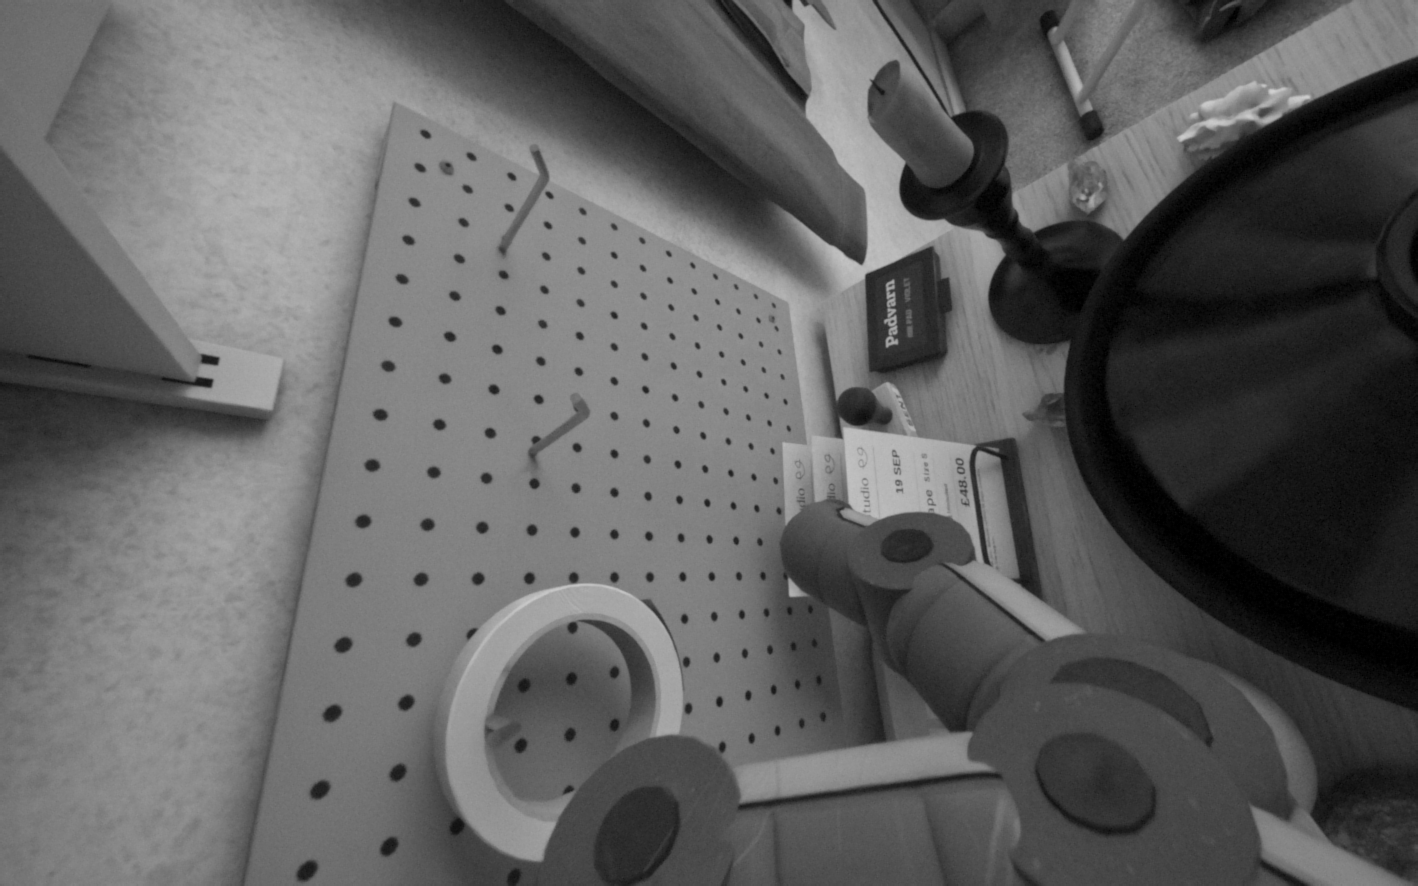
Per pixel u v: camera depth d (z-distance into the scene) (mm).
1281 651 241
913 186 294
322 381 250
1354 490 209
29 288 150
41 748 168
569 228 357
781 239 587
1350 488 209
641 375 361
